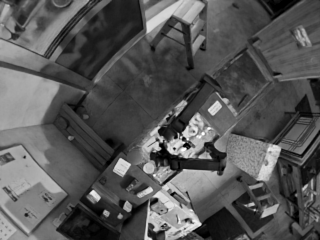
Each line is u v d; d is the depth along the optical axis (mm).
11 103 632
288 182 1777
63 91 1135
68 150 1361
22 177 676
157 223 1371
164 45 1376
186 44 1003
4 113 620
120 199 1107
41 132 1136
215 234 1931
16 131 833
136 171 1012
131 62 1472
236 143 1590
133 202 1123
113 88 1602
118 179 1042
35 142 989
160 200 1251
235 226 1750
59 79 1032
